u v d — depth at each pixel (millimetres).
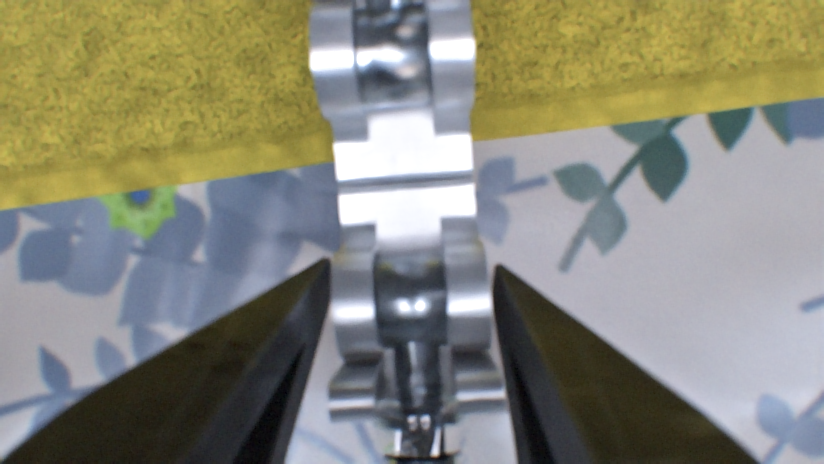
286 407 106
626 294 204
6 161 205
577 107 201
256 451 101
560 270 204
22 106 206
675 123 204
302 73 204
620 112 201
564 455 80
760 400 202
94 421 73
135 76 205
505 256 205
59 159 205
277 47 204
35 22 206
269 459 100
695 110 200
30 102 206
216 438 76
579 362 89
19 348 208
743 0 200
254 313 101
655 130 204
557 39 202
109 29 205
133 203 208
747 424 202
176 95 204
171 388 80
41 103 206
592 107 201
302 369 113
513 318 109
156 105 205
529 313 104
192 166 204
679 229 204
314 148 203
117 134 205
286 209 207
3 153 206
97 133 205
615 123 202
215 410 76
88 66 205
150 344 207
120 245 208
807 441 201
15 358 208
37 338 208
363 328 117
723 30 200
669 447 72
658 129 204
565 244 204
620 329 203
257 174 207
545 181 205
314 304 117
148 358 86
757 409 202
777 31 200
